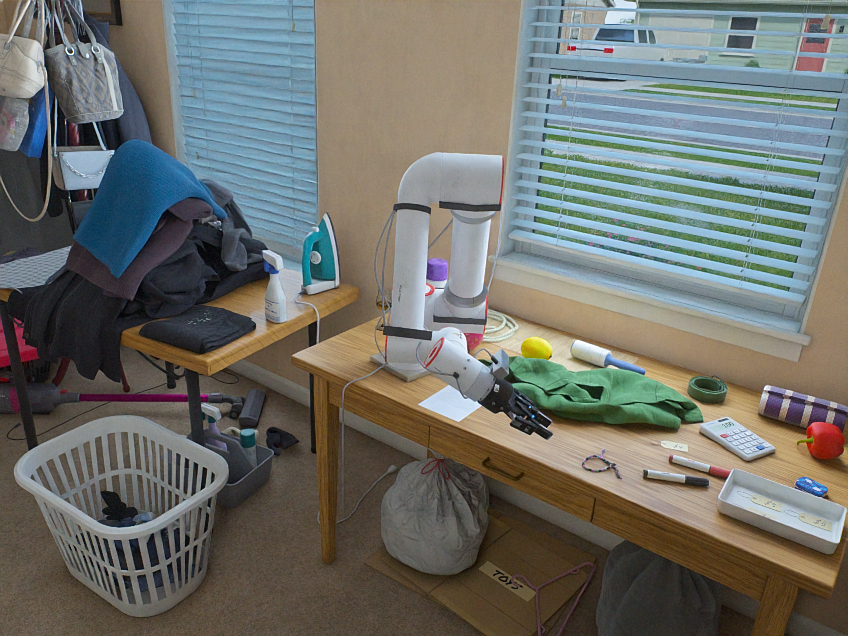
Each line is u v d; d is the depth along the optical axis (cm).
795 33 169.3
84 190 309.3
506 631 206.3
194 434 224.2
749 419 178.4
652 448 164.1
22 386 265.2
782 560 130.9
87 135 312.9
